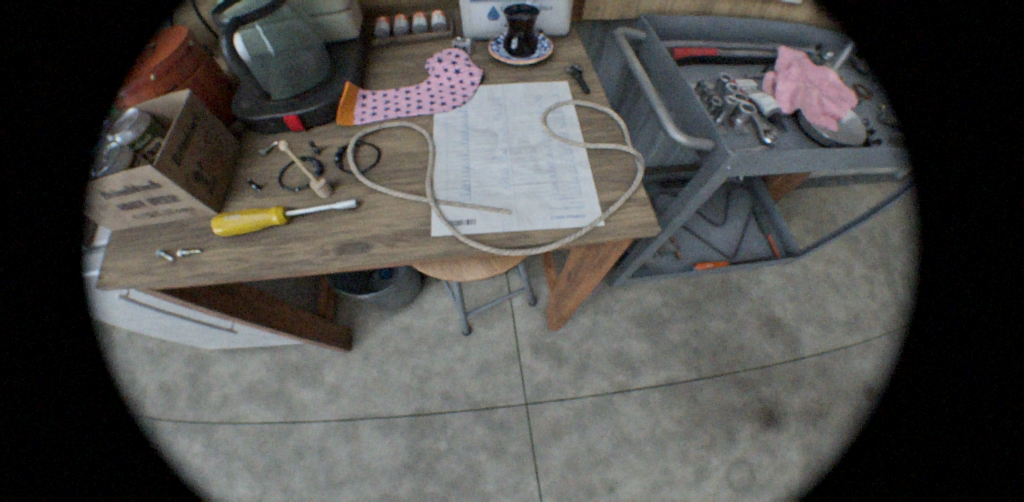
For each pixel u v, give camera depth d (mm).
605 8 714
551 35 619
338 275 1130
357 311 1302
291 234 442
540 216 446
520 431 1105
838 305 1262
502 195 463
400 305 1281
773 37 774
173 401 1138
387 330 1268
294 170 492
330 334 1098
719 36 773
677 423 1099
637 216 444
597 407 1133
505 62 593
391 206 459
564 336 1246
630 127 1175
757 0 694
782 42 787
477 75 551
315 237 440
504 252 423
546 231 437
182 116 396
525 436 1097
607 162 486
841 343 1191
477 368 1201
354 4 551
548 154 493
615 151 495
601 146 486
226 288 669
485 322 1275
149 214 429
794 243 1198
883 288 1283
